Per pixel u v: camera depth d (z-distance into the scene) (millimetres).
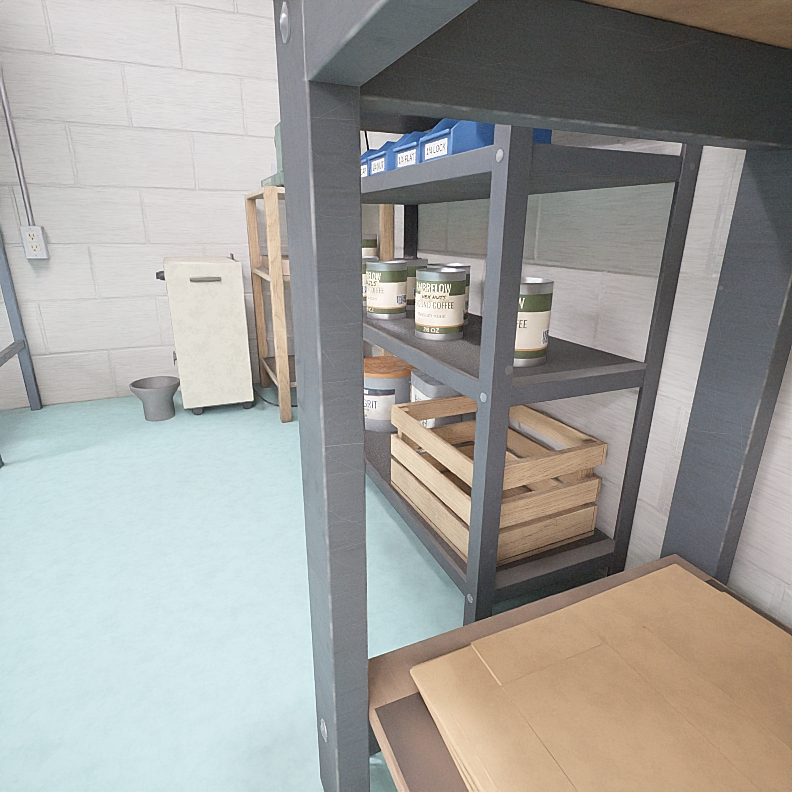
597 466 1005
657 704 486
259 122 1973
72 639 859
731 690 502
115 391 2060
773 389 638
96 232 1867
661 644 557
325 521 429
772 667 528
